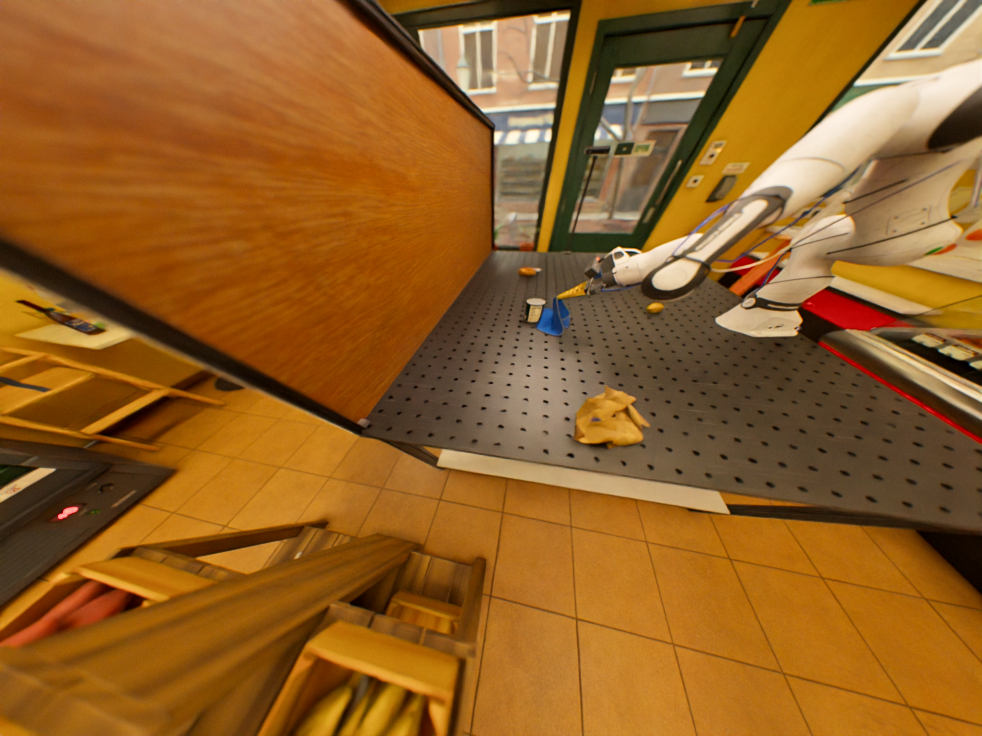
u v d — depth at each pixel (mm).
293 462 1182
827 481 377
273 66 239
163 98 176
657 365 617
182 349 196
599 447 433
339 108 319
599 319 823
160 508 1025
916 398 834
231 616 325
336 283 363
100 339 988
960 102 284
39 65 133
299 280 304
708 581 806
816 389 537
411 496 1043
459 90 647
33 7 129
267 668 346
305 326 323
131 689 211
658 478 386
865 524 512
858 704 614
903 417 472
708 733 587
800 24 1252
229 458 1206
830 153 326
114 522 985
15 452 802
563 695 634
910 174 386
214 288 223
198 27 187
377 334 489
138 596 407
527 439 449
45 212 141
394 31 372
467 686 316
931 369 836
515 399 531
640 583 805
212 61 198
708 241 395
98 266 161
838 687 636
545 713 613
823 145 328
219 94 205
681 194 1965
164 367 1511
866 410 488
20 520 768
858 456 409
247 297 251
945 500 352
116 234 166
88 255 157
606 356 652
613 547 885
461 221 897
